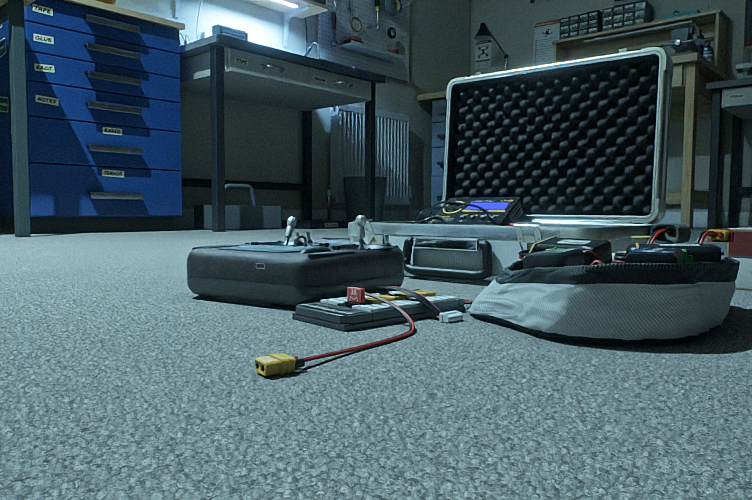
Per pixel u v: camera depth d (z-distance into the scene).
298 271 0.542
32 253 1.230
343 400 0.293
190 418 0.267
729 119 3.584
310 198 3.477
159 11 2.803
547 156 1.004
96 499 0.192
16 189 1.887
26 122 1.895
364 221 0.651
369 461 0.222
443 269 0.779
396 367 0.355
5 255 1.175
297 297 0.544
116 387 0.312
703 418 0.271
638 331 0.405
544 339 0.435
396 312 0.493
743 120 3.537
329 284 0.555
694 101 3.122
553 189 0.983
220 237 1.974
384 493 0.197
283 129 3.383
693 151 3.149
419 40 4.262
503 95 1.047
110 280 0.777
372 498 0.194
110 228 2.361
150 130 2.404
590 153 0.940
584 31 3.972
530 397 0.300
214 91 2.426
